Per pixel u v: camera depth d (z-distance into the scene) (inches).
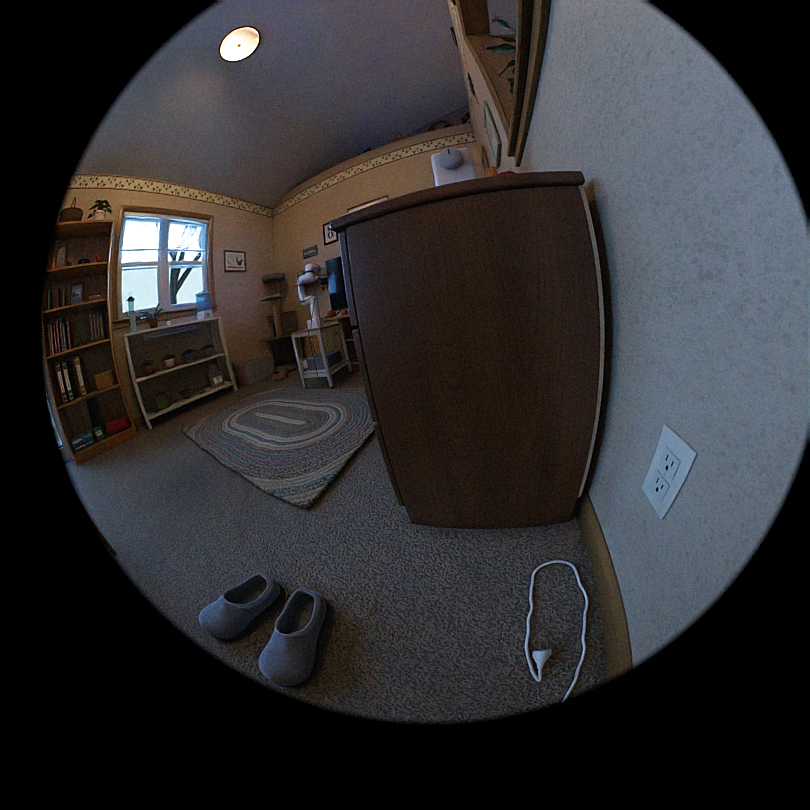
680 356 5.93
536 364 13.24
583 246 11.37
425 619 7.68
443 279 13.75
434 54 50.81
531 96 12.75
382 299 14.89
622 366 11.23
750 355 2.08
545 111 12.55
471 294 13.51
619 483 9.78
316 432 38.66
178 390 49.91
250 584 6.88
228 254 77.64
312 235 99.48
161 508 9.59
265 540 13.57
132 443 19.21
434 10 26.24
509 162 32.39
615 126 6.06
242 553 10.62
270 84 35.59
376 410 16.70
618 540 7.50
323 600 8.03
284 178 88.65
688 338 5.40
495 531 15.96
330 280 88.87
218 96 25.18
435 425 15.55
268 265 104.16
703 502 2.58
